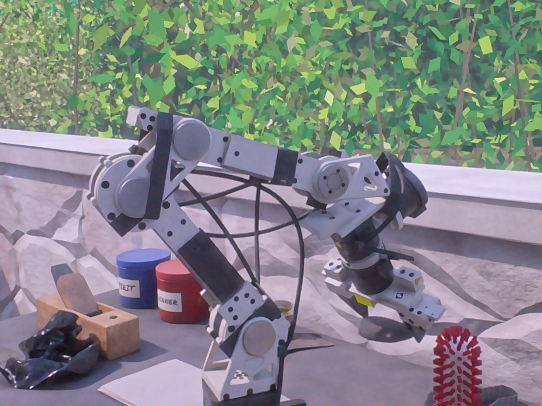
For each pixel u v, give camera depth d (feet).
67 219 6.327
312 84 8.609
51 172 6.441
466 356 2.813
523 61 8.359
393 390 3.526
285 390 3.553
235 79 8.124
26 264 7.034
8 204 7.100
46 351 3.840
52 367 3.775
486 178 3.870
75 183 6.175
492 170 4.152
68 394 3.609
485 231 3.381
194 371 3.761
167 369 3.802
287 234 4.417
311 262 4.307
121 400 3.494
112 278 5.948
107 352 3.981
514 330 3.429
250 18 12.385
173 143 2.527
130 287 4.830
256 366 2.813
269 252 4.561
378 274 3.062
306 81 11.395
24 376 3.733
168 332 4.393
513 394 3.364
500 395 3.421
